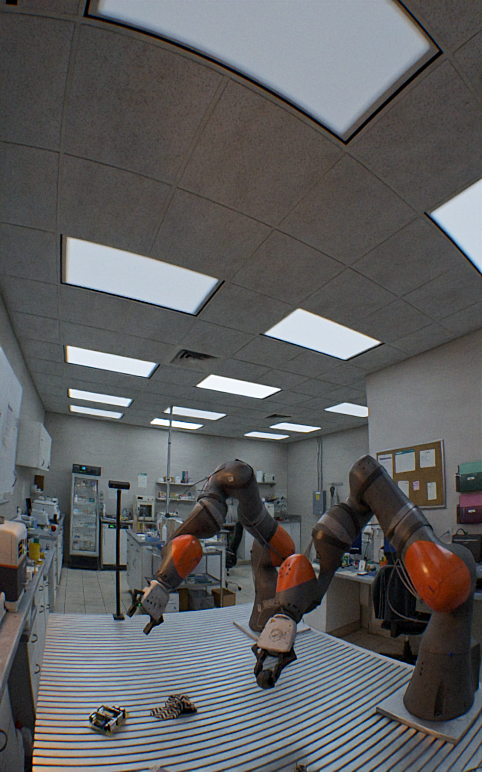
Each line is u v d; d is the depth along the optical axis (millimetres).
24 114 964
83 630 1254
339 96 1053
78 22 697
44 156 1197
